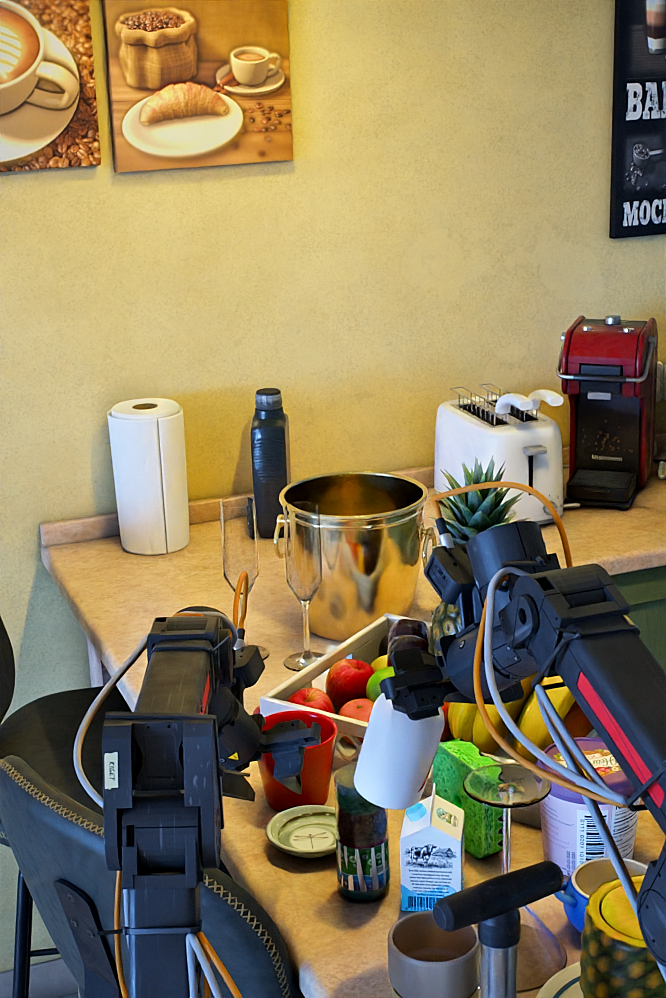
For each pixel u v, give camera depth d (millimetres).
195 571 2425
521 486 1258
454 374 2768
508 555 1201
